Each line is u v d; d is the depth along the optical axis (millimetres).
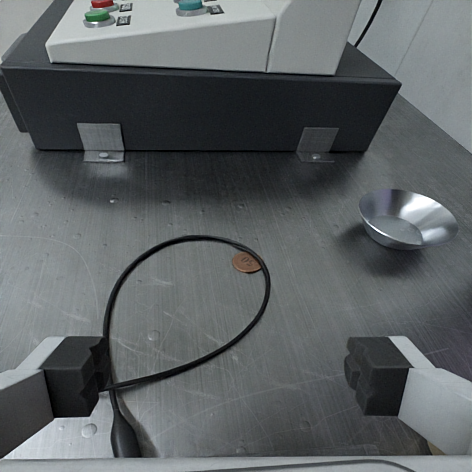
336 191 373
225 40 314
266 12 308
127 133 370
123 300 250
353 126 403
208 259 286
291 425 201
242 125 381
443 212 322
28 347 218
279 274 282
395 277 292
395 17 606
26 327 228
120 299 250
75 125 354
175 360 222
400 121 519
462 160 450
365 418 207
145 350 224
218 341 234
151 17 325
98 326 233
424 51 544
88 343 92
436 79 524
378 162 426
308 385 218
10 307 237
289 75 349
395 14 605
